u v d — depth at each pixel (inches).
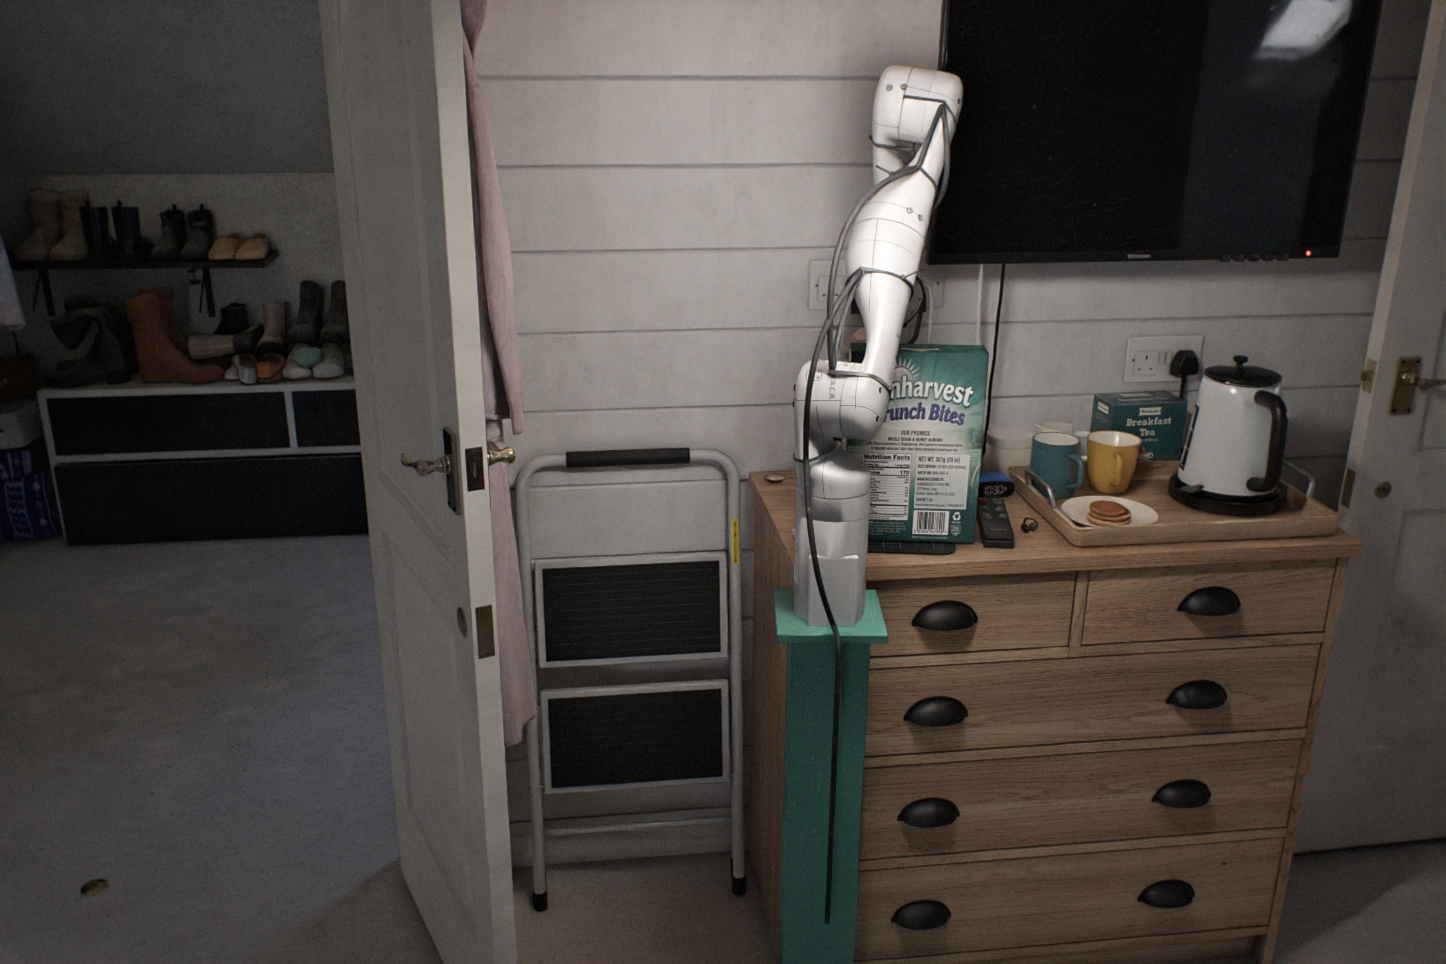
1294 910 92.52
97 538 158.00
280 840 100.12
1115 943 84.40
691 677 94.10
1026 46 76.21
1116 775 79.79
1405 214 81.54
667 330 85.01
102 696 122.06
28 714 118.73
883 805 78.24
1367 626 92.04
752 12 78.72
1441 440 88.03
